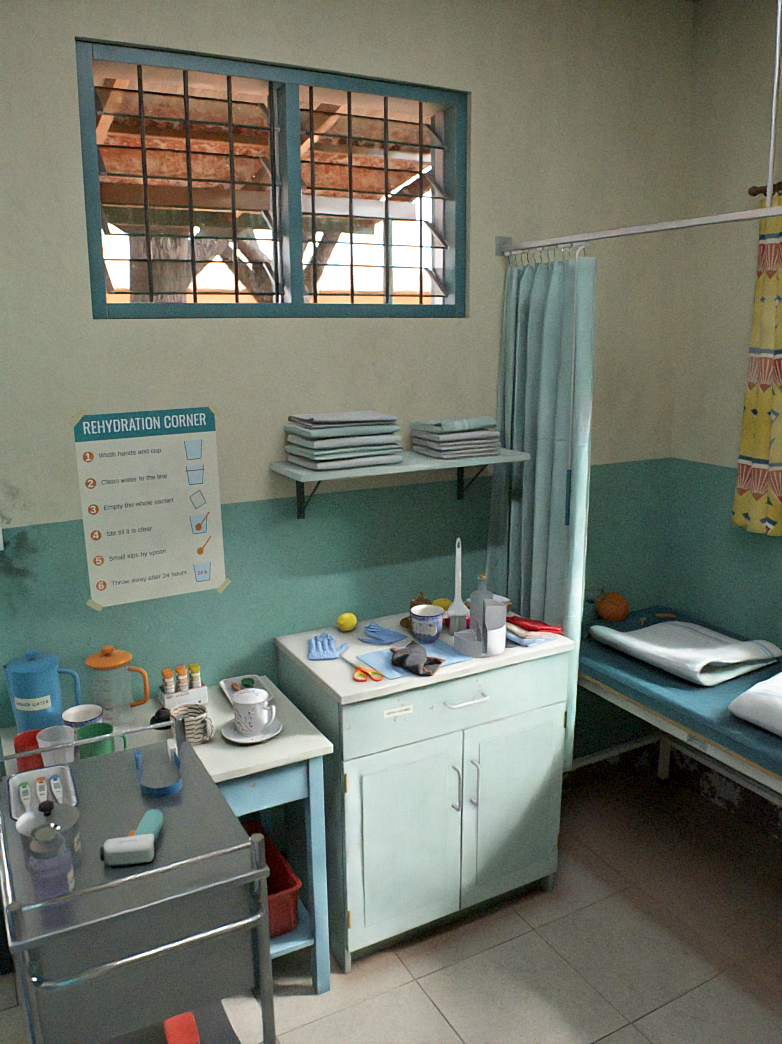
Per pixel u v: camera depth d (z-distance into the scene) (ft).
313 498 7.745
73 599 6.862
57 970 3.982
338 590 8.065
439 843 7.375
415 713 6.969
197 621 7.430
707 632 8.987
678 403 9.702
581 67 8.233
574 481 7.465
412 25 7.290
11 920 3.747
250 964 4.526
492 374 8.436
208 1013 5.808
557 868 8.708
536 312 7.812
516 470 8.280
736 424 9.002
